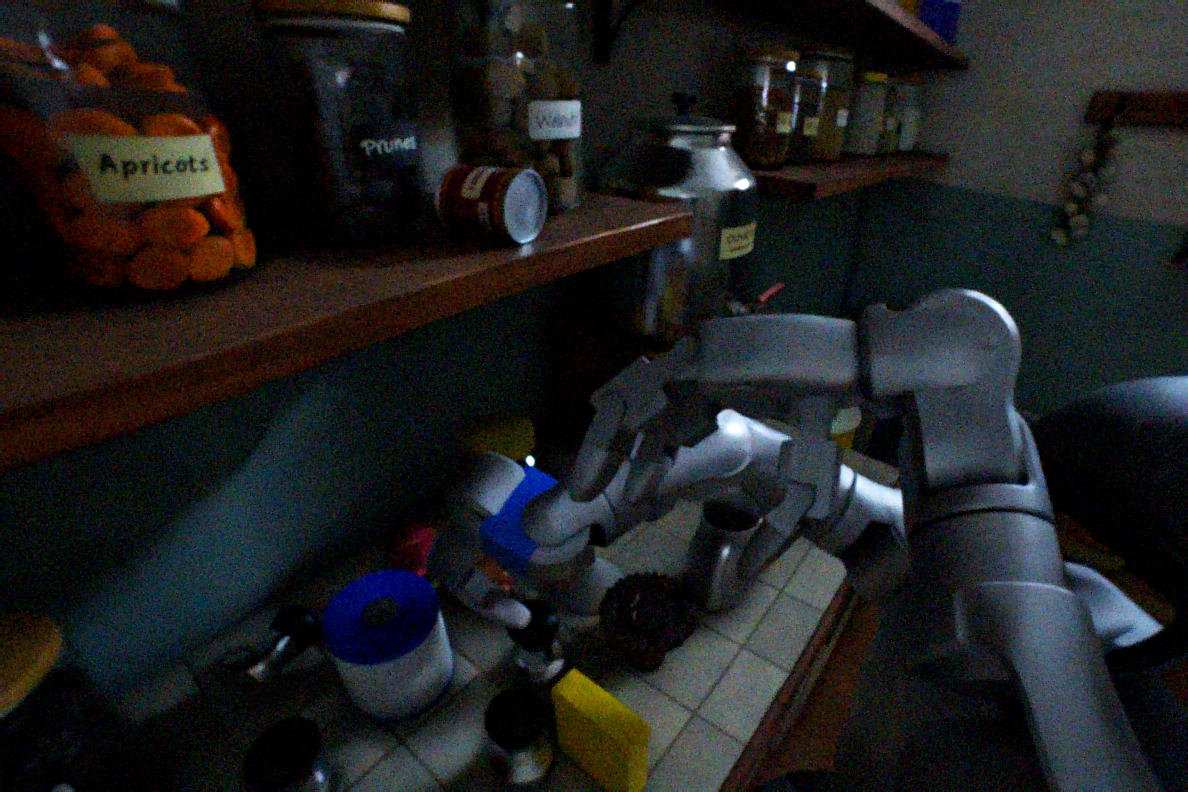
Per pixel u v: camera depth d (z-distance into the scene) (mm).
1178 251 1527
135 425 233
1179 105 1409
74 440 218
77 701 363
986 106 1682
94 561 453
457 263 382
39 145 257
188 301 304
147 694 502
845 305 2238
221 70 419
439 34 559
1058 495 261
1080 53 1497
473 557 416
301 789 405
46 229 283
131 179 271
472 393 777
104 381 221
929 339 231
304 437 584
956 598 182
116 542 461
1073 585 293
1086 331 1743
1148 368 1672
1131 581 1699
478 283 378
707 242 705
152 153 273
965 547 194
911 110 1584
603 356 803
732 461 415
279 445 562
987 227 1817
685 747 499
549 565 352
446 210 419
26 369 226
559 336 842
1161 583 214
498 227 410
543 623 517
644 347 761
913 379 234
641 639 514
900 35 1088
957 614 179
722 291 751
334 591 627
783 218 1473
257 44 433
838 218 1863
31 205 270
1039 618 166
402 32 386
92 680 379
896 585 408
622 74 808
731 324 260
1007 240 1793
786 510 259
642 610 544
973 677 173
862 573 428
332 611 488
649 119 694
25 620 366
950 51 1356
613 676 563
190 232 301
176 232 296
